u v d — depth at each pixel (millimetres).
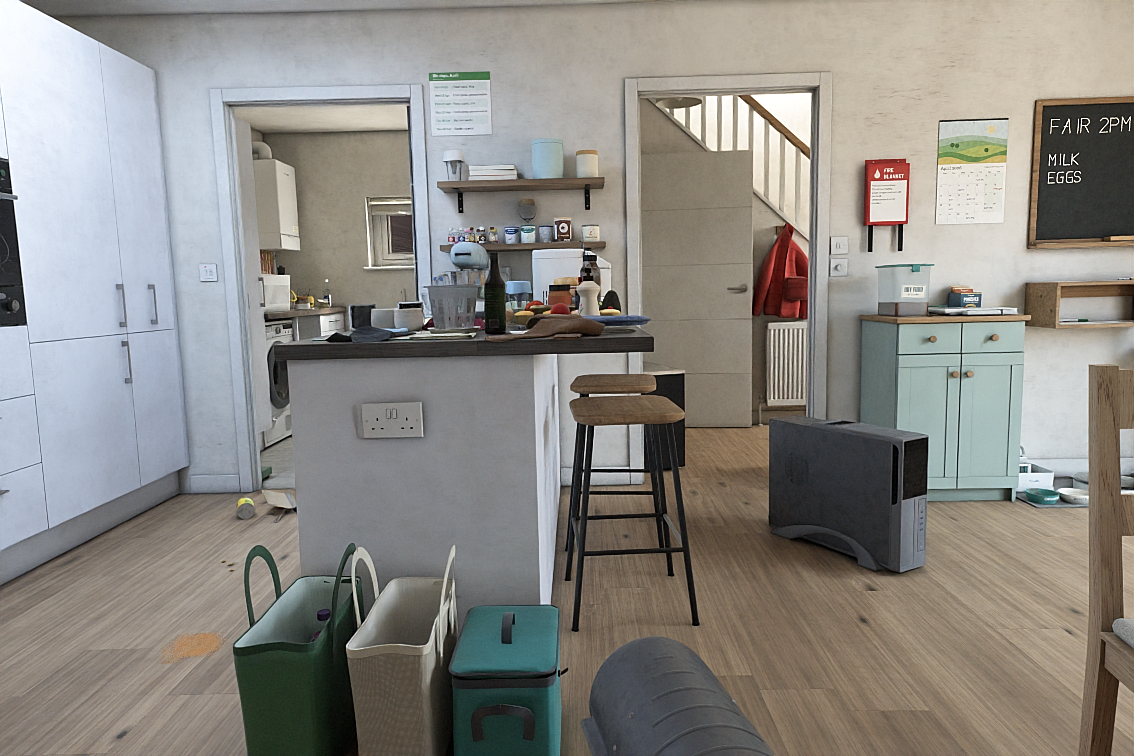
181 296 3802
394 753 1497
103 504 3301
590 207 3724
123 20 3653
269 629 1642
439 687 1593
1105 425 1233
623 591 2516
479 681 1493
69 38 3063
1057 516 3210
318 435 1833
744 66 3637
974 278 3738
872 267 3739
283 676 1485
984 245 3719
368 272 6462
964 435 3374
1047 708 1791
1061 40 3605
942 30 3607
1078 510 3286
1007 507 3348
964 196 3689
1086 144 3651
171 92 3688
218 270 3785
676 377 4101
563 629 2247
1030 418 3815
